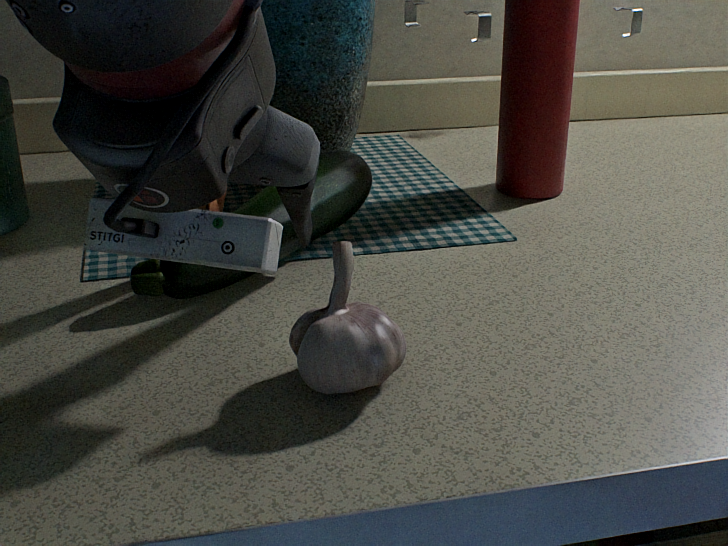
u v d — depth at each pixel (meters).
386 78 0.857
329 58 0.618
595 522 0.360
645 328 0.471
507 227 0.615
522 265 0.552
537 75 0.630
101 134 0.327
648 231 0.607
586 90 0.889
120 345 0.455
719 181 0.713
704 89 0.918
